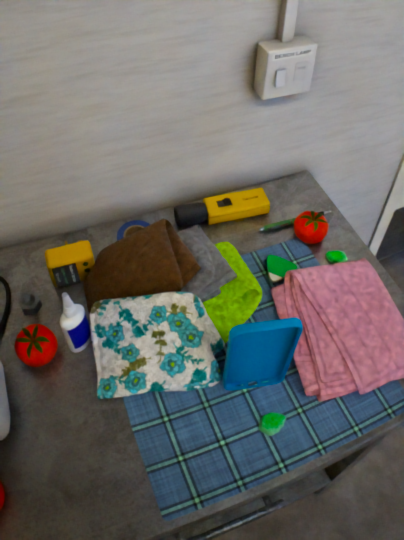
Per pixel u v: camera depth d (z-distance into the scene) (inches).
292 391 23.14
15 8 21.33
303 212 31.45
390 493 41.84
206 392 22.97
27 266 28.52
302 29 28.82
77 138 27.08
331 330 24.93
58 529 17.11
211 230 31.82
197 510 18.28
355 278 27.65
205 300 26.02
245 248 30.74
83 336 23.83
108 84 25.82
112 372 22.84
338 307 26.12
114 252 27.31
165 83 27.27
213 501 18.60
